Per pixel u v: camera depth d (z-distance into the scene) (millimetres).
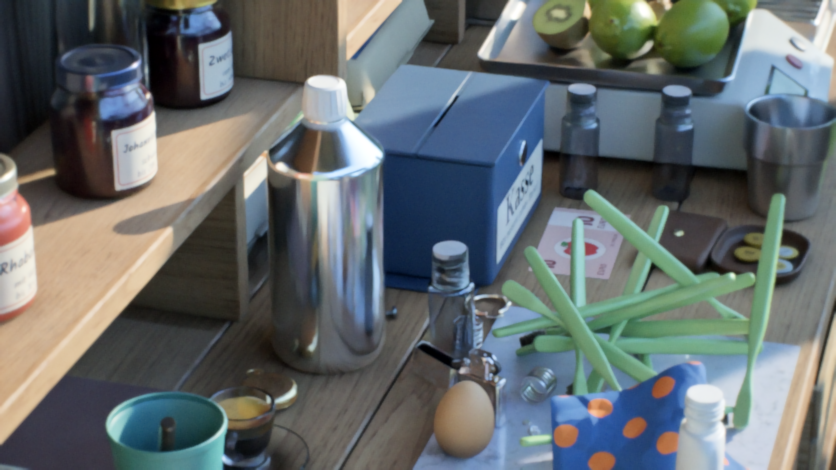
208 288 1667
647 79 1884
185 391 1575
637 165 1951
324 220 1538
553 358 1621
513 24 2033
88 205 1509
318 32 1695
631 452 1418
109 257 1434
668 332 1589
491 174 1680
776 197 1579
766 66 1981
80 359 1618
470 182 1686
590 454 1428
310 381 1589
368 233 1558
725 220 1816
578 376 1550
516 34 2011
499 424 1526
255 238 1739
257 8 1702
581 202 1878
